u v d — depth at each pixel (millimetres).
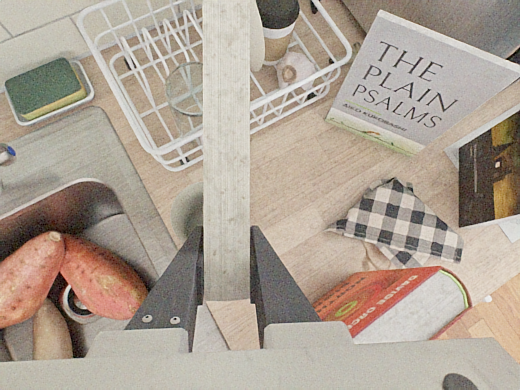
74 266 528
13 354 556
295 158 512
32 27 446
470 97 367
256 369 66
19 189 467
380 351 72
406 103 417
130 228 623
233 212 129
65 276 533
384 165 520
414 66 359
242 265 131
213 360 68
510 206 405
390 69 377
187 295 105
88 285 518
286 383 64
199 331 438
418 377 67
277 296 107
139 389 61
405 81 384
